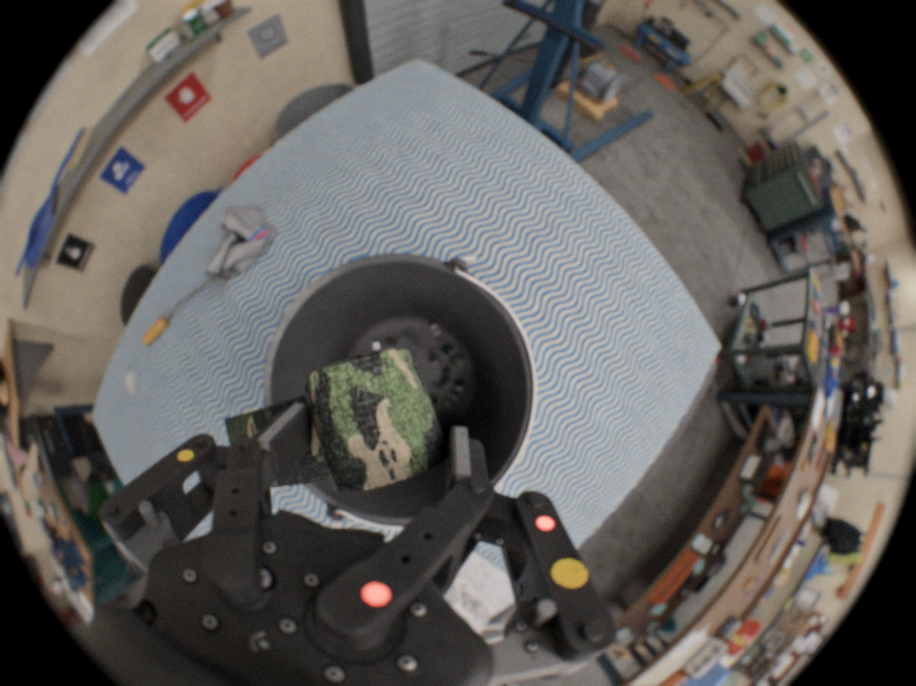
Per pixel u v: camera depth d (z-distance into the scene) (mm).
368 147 601
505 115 636
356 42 872
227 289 551
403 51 1126
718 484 1558
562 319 600
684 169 1751
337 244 578
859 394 830
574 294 607
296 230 573
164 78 382
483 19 1166
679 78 1974
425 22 984
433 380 564
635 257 629
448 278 335
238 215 492
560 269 609
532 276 602
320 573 51
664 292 629
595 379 596
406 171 601
